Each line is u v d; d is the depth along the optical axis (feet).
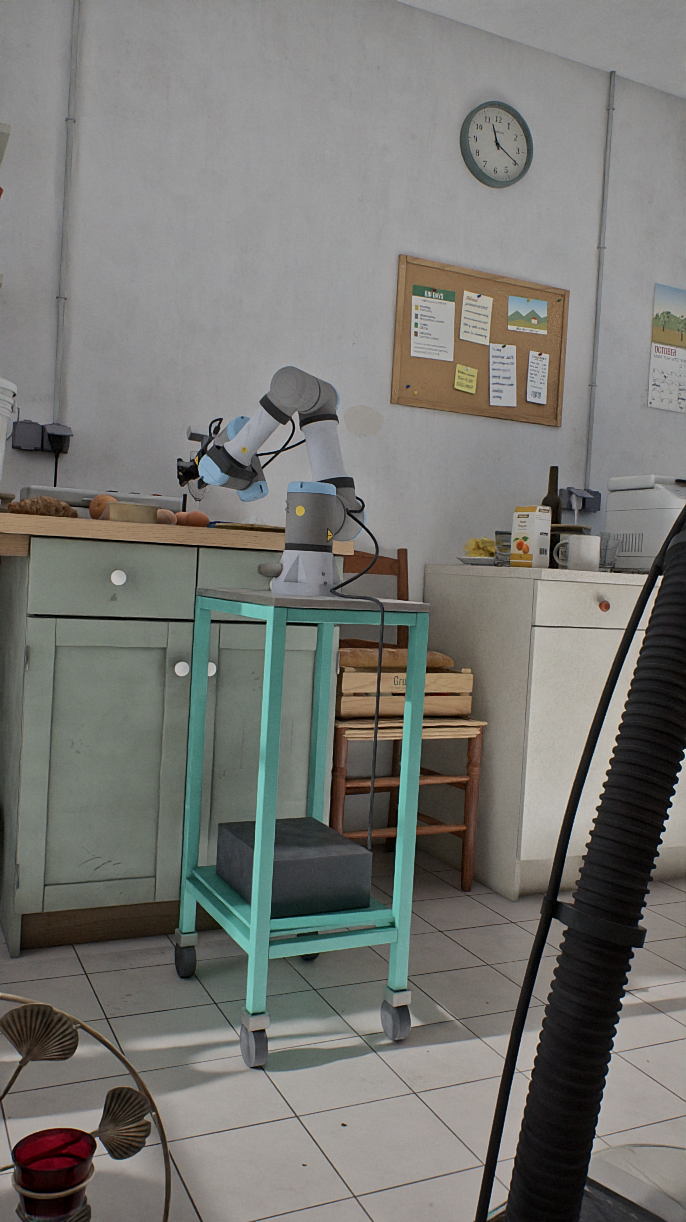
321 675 6.711
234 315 8.899
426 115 9.613
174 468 8.742
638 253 10.808
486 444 10.107
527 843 8.244
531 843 8.261
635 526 9.752
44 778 6.509
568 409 10.520
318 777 6.744
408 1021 5.636
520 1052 5.644
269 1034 5.692
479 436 10.066
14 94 8.009
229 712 7.058
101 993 6.100
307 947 5.401
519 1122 4.909
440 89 9.663
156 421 8.651
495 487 10.182
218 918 5.784
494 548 9.508
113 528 6.542
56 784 6.568
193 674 6.351
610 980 1.359
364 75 9.312
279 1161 4.473
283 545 7.062
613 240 10.654
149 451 8.639
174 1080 5.124
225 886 6.059
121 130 8.387
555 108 10.246
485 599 8.843
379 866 9.088
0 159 7.834
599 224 10.564
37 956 6.605
